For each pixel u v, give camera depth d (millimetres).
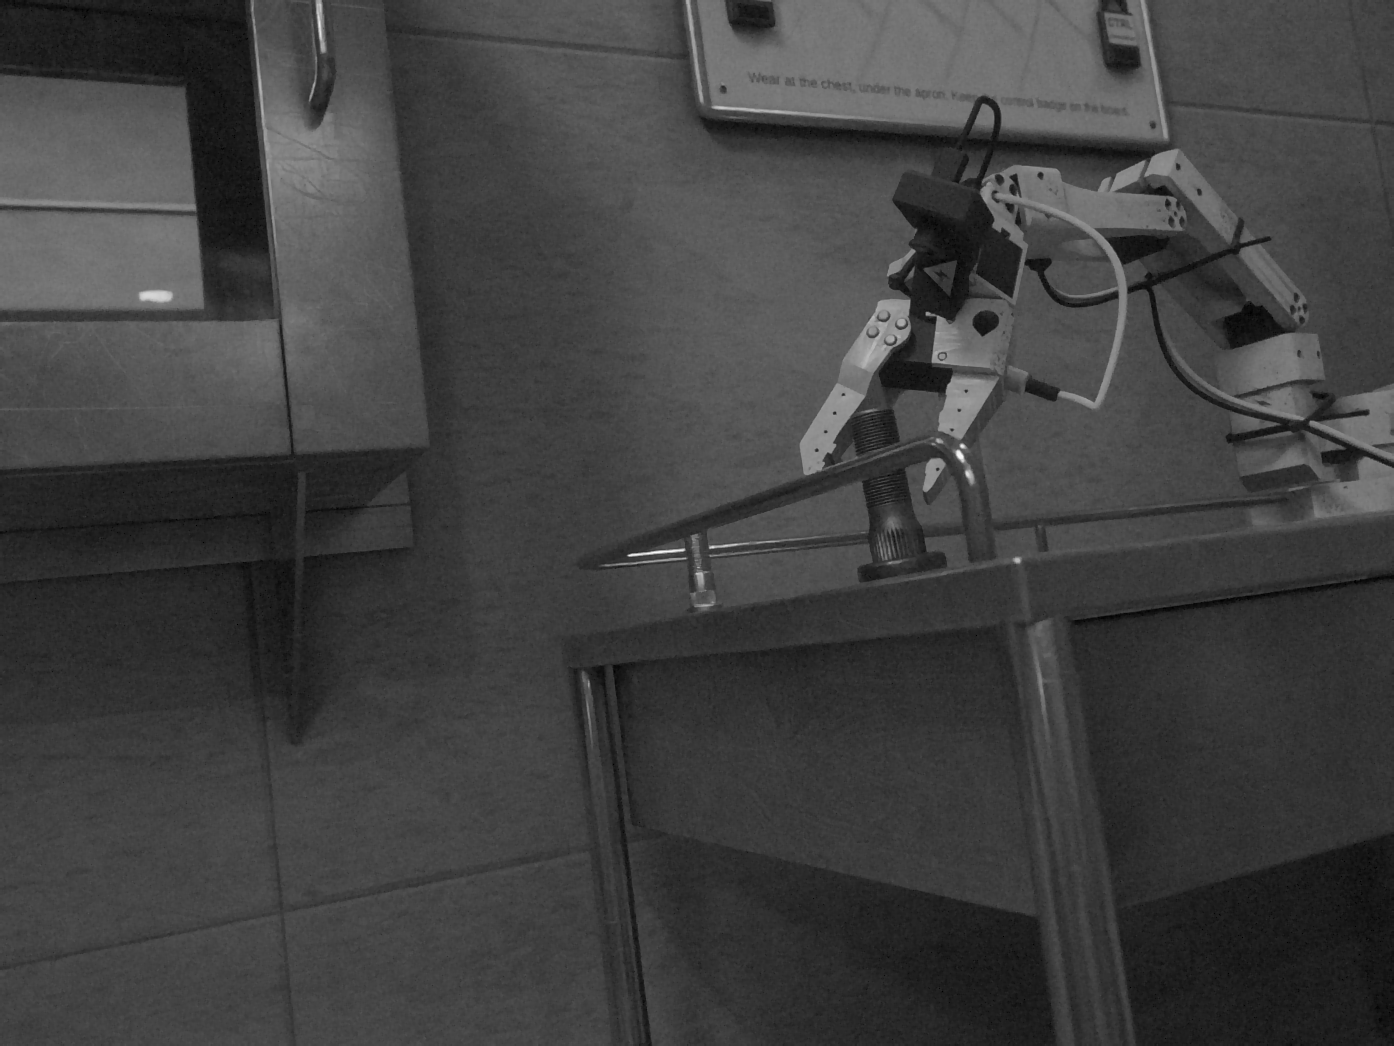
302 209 627
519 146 912
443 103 892
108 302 3537
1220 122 1234
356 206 639
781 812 591
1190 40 1232
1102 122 1145
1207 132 1224
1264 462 732
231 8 1065
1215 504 1036
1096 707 422
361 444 623
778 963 906
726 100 976
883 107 1040
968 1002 968
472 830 827
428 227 874
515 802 842
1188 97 1219
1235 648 453
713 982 883
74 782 733
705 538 768
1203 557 416
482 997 814
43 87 3545
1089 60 1149
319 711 797
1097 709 422
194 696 767
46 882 720
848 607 475
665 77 972
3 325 563
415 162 876
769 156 1003
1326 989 1128
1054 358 1099
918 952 956
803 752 567
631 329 929
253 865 768
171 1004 738
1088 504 1092
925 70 1065
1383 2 1373
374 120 650
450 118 892
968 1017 966
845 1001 924
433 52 894
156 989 736
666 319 942
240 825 768
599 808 769
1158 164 678
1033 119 1110
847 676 527
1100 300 736
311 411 615
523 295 896
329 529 809
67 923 722
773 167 1003
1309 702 465
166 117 3676
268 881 770
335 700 802
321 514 808
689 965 877
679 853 886
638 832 875
